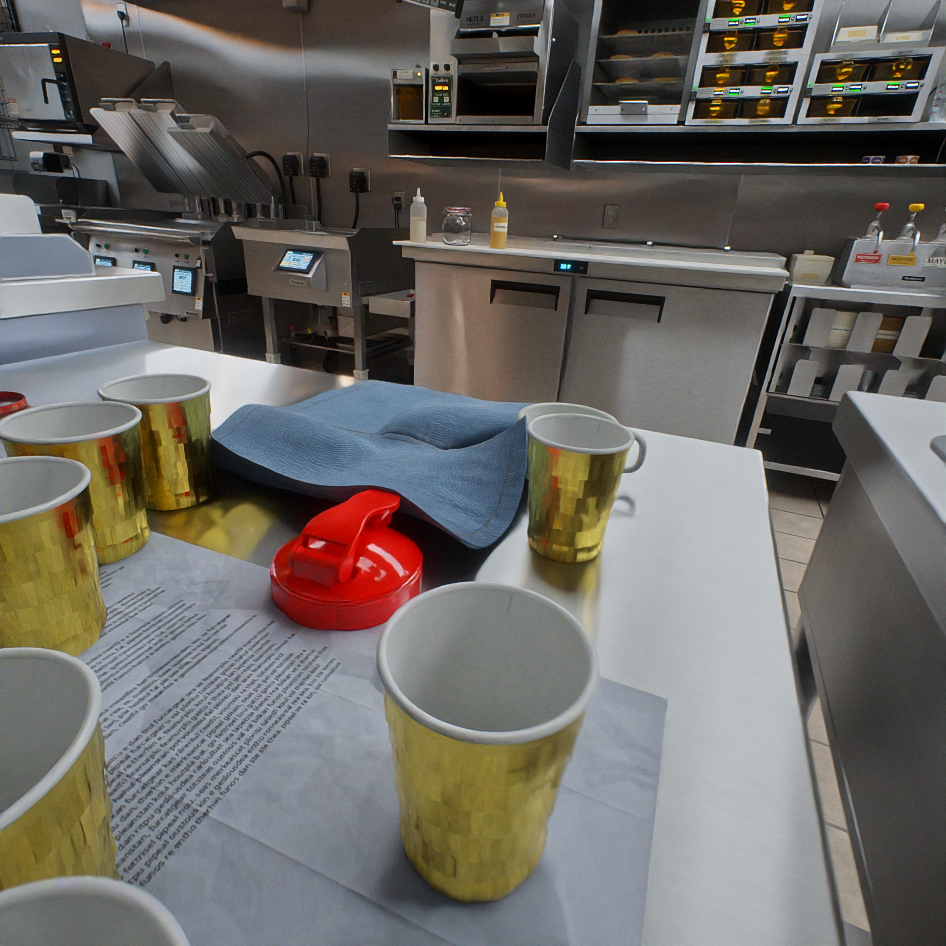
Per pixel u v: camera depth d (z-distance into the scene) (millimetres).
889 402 507
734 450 659
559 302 2412
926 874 276
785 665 336
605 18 2416
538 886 218
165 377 476
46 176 4205
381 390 776
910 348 2025
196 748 263
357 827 234
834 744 416
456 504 490
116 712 279
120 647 319
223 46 3474
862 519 458
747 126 2263
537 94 2517
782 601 395
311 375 845
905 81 2041
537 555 429
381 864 222
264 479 467
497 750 166
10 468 312
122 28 3663
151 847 224
